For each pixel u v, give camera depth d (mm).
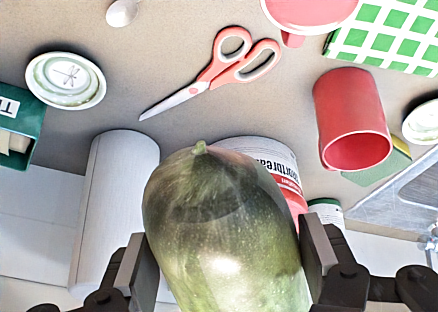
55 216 663
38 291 600
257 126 609
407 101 560
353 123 465
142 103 569
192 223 132
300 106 573
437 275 113
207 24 462
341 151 537
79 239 532
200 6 441
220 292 143
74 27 461
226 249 132
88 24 458
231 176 138
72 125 606
